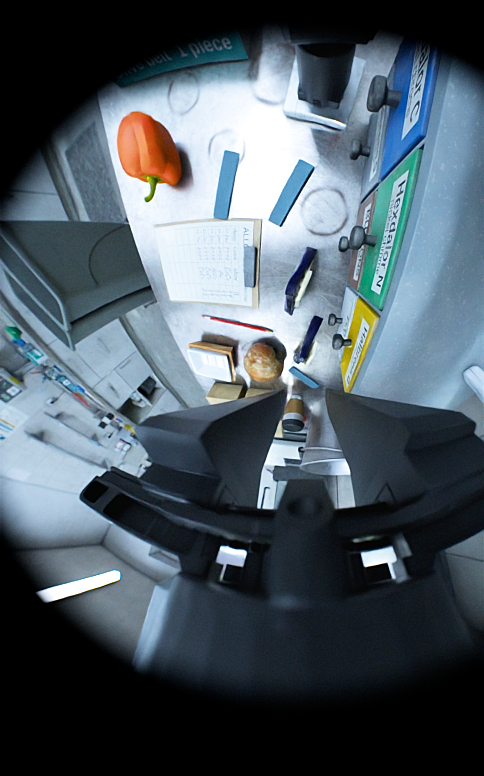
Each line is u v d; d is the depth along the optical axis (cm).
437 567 12.7
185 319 28.8
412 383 14.3
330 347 32.4
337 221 16.5
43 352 41.4
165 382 190.4
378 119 5.0
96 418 106.9
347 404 6.5
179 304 26.2
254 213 15.9
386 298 9.9
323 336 30.6
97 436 105.0
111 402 102.2
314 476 109.7
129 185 9.5
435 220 5.1
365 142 8.6
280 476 108.3
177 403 211.7
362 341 14.2
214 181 12.2
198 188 12.5
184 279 22.3
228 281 23.1
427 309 8.9
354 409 5.8
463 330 9.4
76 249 24.1
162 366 171.1
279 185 13.3
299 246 19.4
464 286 7.1
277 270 22.1
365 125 7.1
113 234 38.6
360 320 15.1
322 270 21.8
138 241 16.2
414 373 13.3
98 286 35.4
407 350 11.5
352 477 5.9
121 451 127.3
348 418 6.4
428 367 12.6
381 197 8.2
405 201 5.6
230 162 10.5
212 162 10.3
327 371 37.4
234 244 18.8
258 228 17.3
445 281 7.3
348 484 75.9
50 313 24.0
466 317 8.6
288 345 32.8
